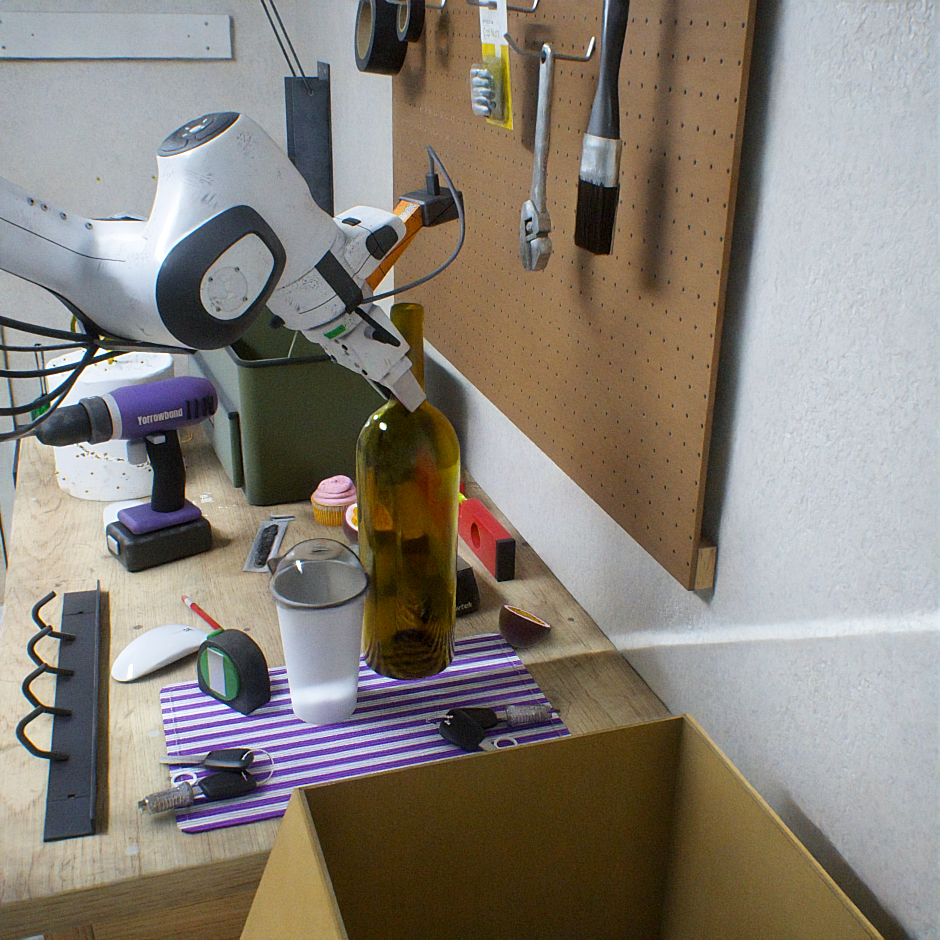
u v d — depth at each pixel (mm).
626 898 911
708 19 844
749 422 897
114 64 2441
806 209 796
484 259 1389
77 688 1095
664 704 1099
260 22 2501
